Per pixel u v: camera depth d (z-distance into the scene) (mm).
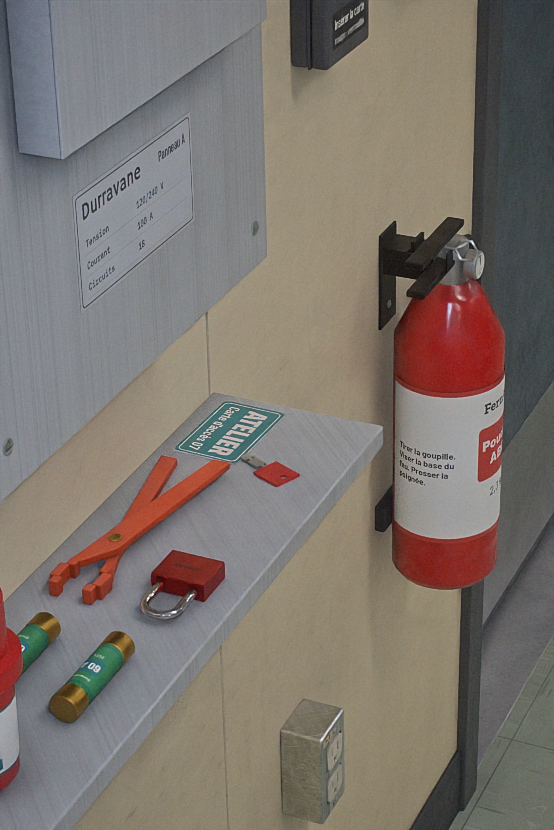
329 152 1740
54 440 1180
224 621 1327
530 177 2657
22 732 1224
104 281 1200
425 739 2360
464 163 2091
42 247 1125
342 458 1508
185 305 1312
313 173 1716
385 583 2109
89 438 1423
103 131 1103
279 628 1844
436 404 1910
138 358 1263
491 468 1964
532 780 2595
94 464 1438
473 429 1926
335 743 1910
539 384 2897
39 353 1144
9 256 1093
